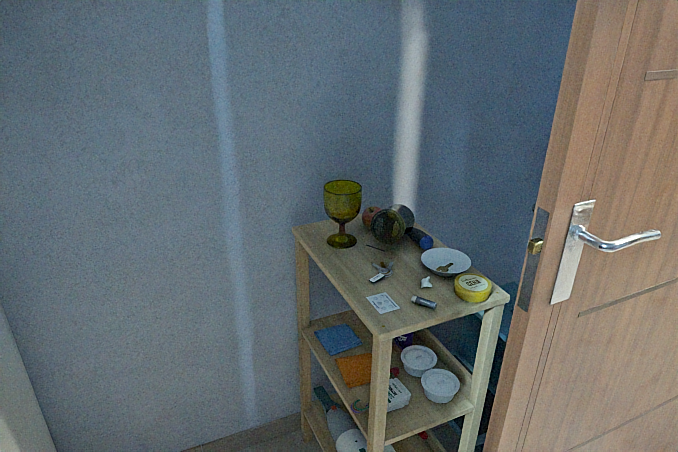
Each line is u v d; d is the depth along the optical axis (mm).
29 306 1137
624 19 617
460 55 1338
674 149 777
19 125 977
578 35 624
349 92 1248
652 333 1016
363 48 1214
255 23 1085
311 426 1519
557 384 935
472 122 1452
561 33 1451
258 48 1110
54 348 1206
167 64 1045
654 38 653
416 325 957
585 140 680
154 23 1002
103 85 1011
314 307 1498
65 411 1292
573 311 850
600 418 1084
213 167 1183
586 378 975
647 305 955
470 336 1669
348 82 1236
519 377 867
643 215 818
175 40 1032
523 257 1815
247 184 1238
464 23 1302
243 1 1055
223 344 1415
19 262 1087
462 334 1665
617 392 1064
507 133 1528
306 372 1502
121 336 1269
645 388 1119
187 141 1131
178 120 1103
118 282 1204
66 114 1005
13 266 1085
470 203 1587
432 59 1308
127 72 1020
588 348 927
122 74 1017
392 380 1200
